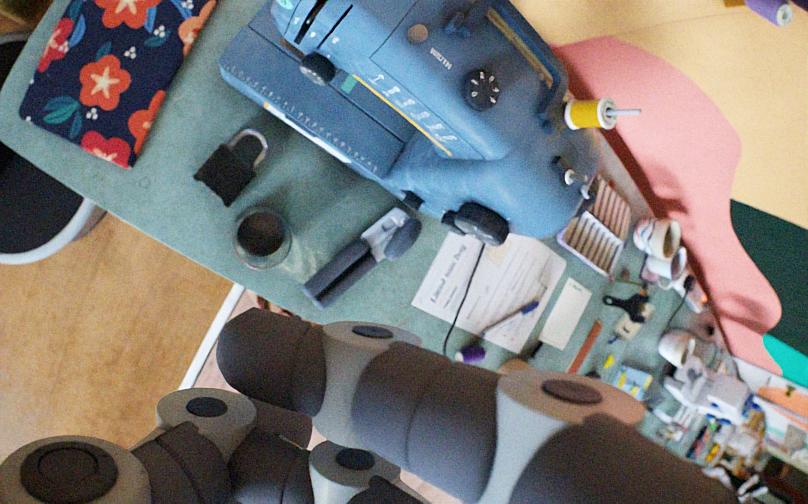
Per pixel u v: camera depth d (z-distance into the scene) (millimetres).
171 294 1118
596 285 824
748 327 1183
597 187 369
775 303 884
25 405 931
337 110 420
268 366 72
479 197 333
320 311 559
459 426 51
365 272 543
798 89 351
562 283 768
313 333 75
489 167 304
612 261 812
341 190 533
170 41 386
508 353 746
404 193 478
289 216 510
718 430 1879
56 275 937
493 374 58
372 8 224
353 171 534
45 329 943
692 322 1151
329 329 75
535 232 346
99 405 1064
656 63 531
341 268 524
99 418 1070
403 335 80
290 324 77
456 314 641
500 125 283
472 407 52
